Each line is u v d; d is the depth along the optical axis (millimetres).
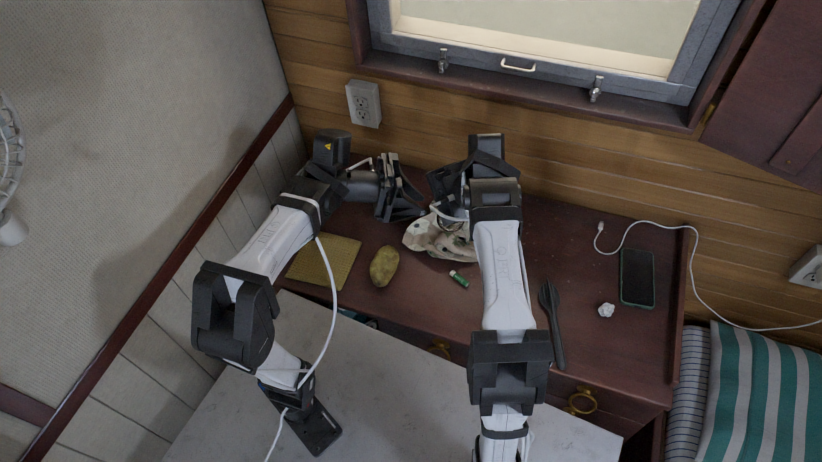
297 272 1207
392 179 888
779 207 1094
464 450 964
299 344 1101
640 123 967
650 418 1102
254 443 988
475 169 775
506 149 1230
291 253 766
